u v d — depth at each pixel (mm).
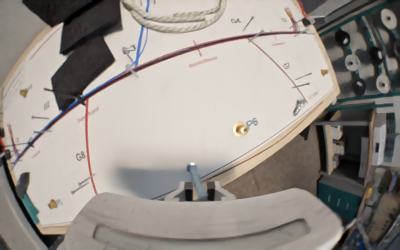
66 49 130
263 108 232
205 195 115
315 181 1445
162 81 196
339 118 1285
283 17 259
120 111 182
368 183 655
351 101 1060
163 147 196
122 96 182
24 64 106
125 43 181
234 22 224
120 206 78
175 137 200
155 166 193
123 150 182
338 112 1278
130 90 185
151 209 81
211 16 214
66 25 119
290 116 248
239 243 55
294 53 258
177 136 200
